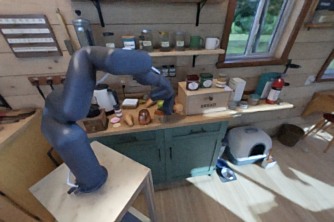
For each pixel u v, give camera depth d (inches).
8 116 41.60
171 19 39.86
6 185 33.71
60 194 21.45
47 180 23.42
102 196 21.15
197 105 39.46
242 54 55.08
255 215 48.31
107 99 39.61
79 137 17.15
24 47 36.66
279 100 55.45
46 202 20.49
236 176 60.77
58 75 42.30
